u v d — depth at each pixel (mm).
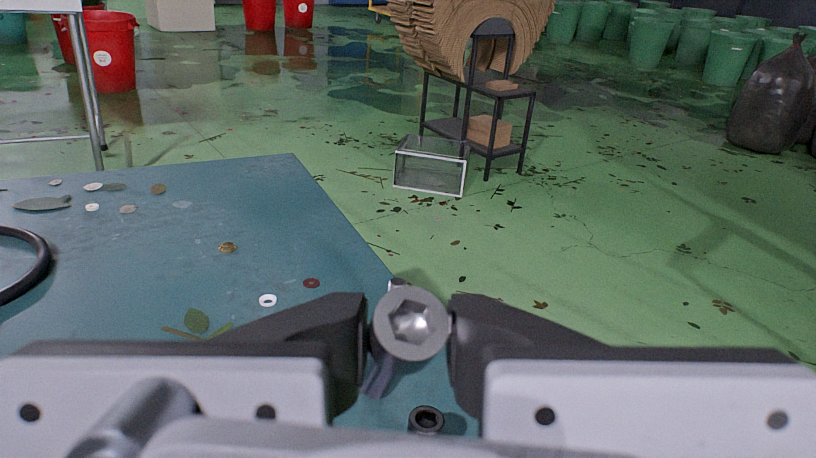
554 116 4312
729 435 71
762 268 2452
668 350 78
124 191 905
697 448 72
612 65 6342
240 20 6969
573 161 3457
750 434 71
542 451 57
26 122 3281
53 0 2092
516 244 2461
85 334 602
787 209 3057
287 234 825
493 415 71
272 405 70
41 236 766
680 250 2532
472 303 136
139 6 7245
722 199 3109
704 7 9031
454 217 2645
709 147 3928
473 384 123
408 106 4232
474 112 4233
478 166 3253
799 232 2809
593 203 2920
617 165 3457
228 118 3644
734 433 71
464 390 125
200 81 4367
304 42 6081
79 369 70
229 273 724
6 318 615
